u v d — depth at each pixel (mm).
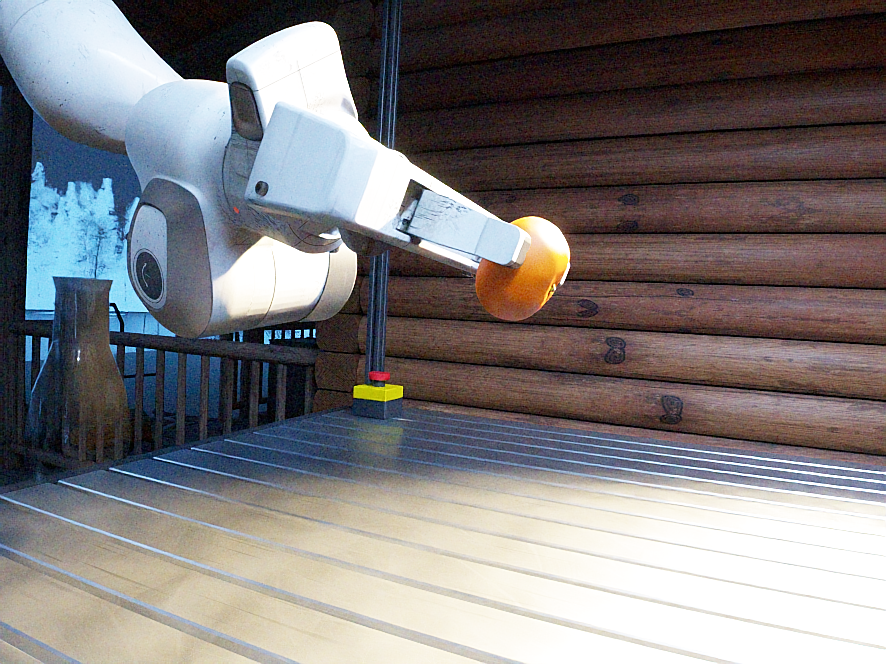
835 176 1504
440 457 754
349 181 212
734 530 532
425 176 246
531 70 1842
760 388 1592
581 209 1775
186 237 349
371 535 486
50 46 413
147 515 493
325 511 532
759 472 749
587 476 703
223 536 460
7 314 3217
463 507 563
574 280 1828
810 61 1511
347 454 744
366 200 218
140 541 439
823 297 1510
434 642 332
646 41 1708
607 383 1756
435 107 2009
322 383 2196
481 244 247
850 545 499
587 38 1764
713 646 333
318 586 387
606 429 1770
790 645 335
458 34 1933
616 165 1724
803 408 1528
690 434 1677
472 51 1923
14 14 424
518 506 574
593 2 1762
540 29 1813
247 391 5127
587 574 426
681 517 561
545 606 375
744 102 1575
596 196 1761
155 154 363
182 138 343
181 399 2647
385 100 1116
